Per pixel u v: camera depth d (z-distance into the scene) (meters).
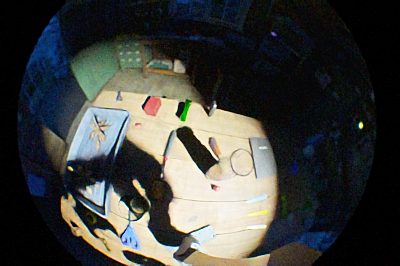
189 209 0.299
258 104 1.964
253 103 1.940
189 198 0.322
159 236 0.217
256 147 0.466
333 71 0.606
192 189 0.341
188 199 0.328
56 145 0.538
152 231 0.223
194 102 1.646
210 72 1.924
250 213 0.303
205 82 1.985
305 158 0.502
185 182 0.351
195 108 0.538
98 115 0.407
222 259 0.085
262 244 0.200
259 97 2.119
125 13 0.896
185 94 1.708
